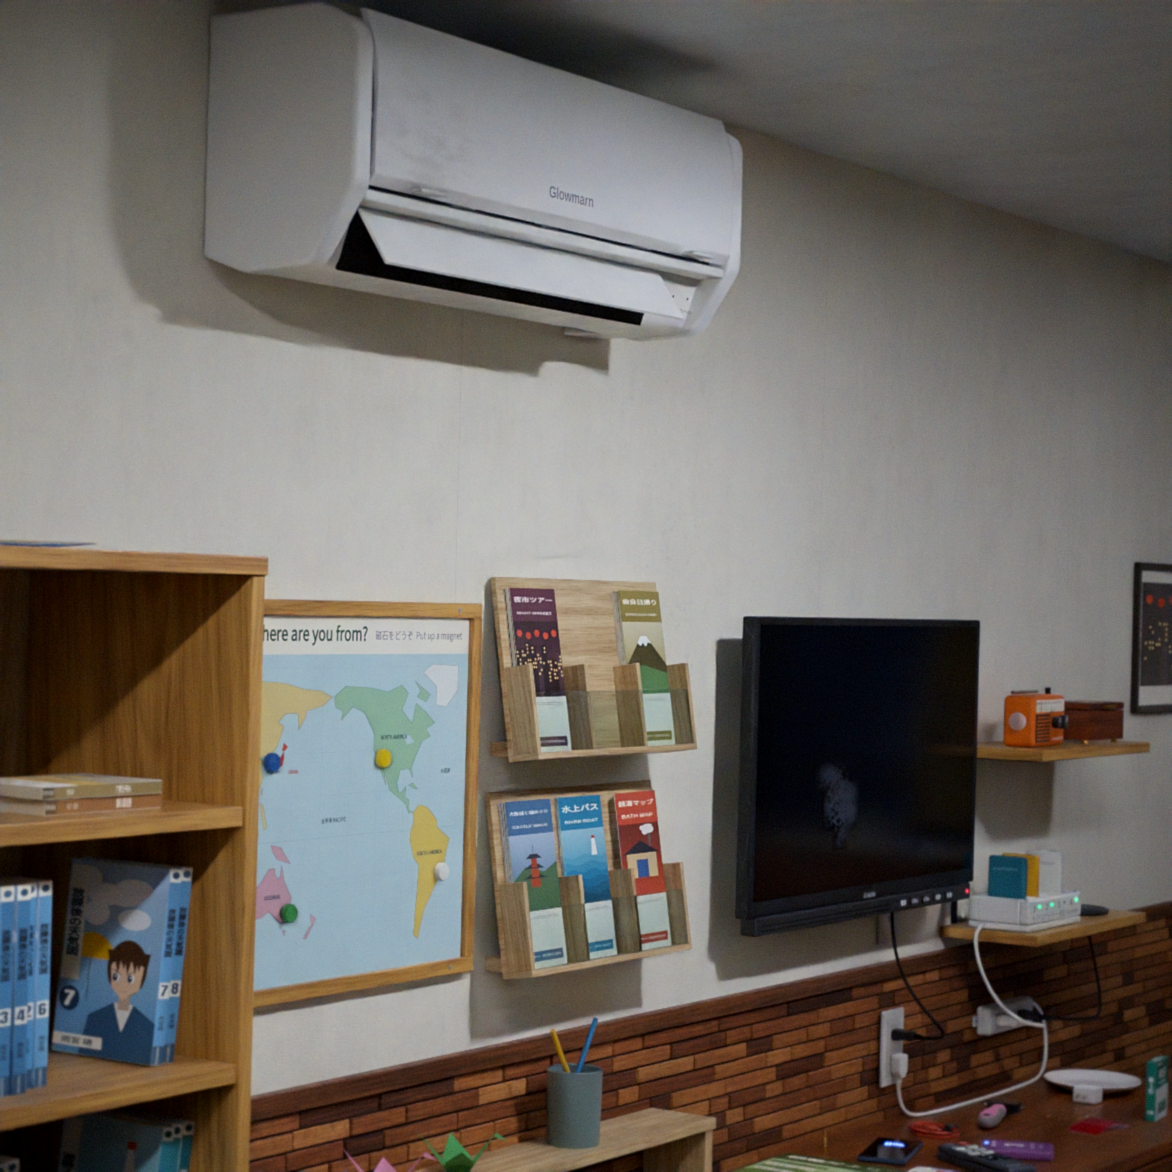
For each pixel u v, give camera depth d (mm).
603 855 3494
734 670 3834
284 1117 3014
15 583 2627
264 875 2976
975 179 4221
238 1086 2477
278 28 2825
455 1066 3270
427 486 3223
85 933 2511
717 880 3807
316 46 2795
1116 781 5006
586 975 3532
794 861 3840
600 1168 3556
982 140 3866
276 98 2825
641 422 3616
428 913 3229
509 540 3367
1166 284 5161
